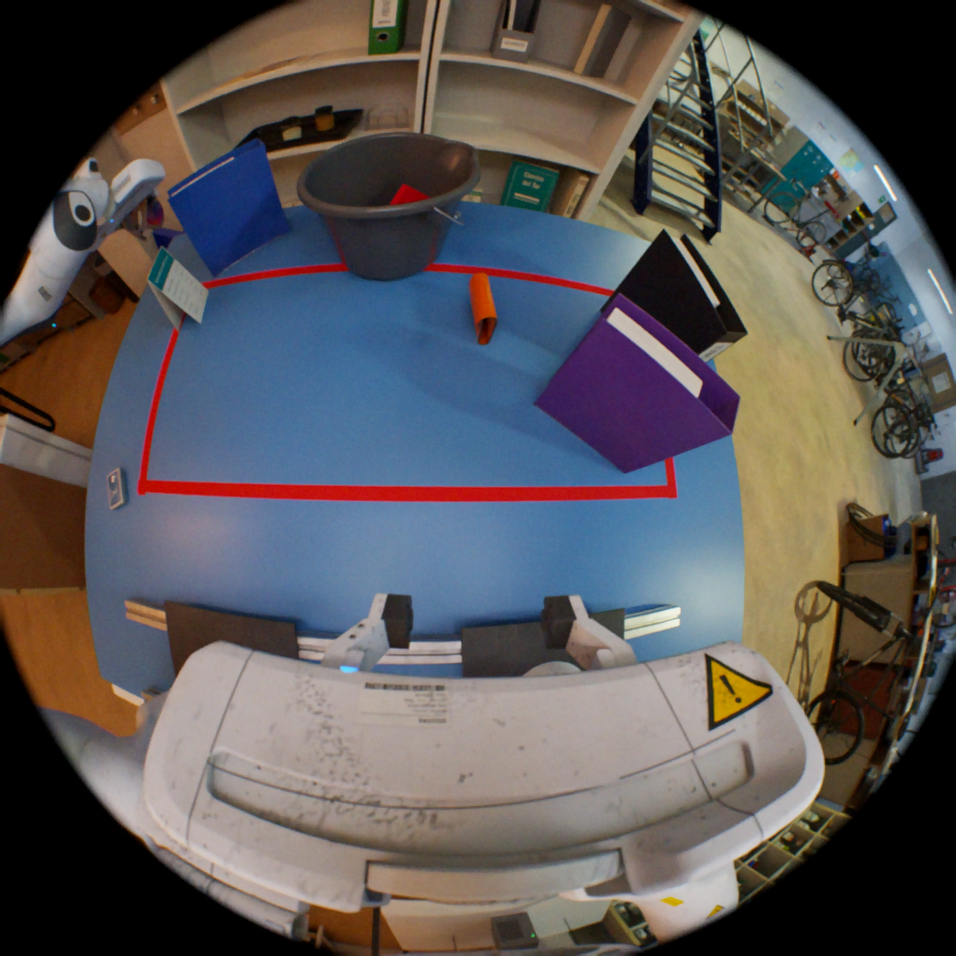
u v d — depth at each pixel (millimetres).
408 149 503
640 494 643
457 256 689
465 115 722
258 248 609
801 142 1712
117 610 391
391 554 543
